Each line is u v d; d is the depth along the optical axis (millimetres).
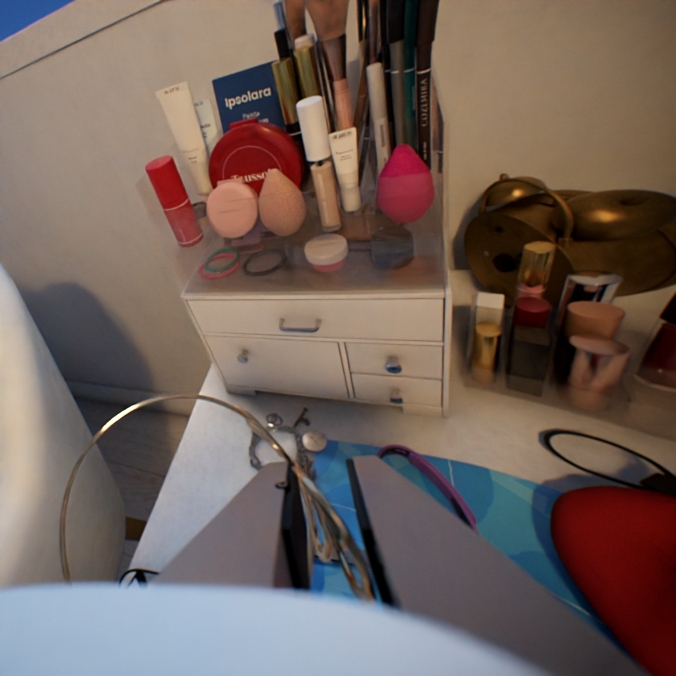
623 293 383
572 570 281
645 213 339
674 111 400
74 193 732
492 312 358
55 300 1016
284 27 316
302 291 344
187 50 491
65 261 886
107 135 620
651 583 277
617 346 317
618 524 289
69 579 134
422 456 356
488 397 378
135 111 574
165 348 972
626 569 278
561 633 59
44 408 417
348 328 345
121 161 643
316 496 84
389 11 239
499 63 395
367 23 329
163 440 1109
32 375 418
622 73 389
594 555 280
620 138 413
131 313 926
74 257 864
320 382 410
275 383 442
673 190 434
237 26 452
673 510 294
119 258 808
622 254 360
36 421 404
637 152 418
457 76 409
